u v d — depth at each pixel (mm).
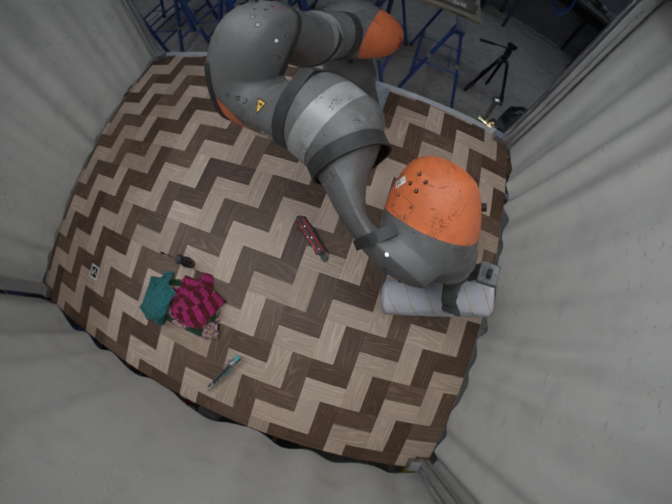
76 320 757
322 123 323
